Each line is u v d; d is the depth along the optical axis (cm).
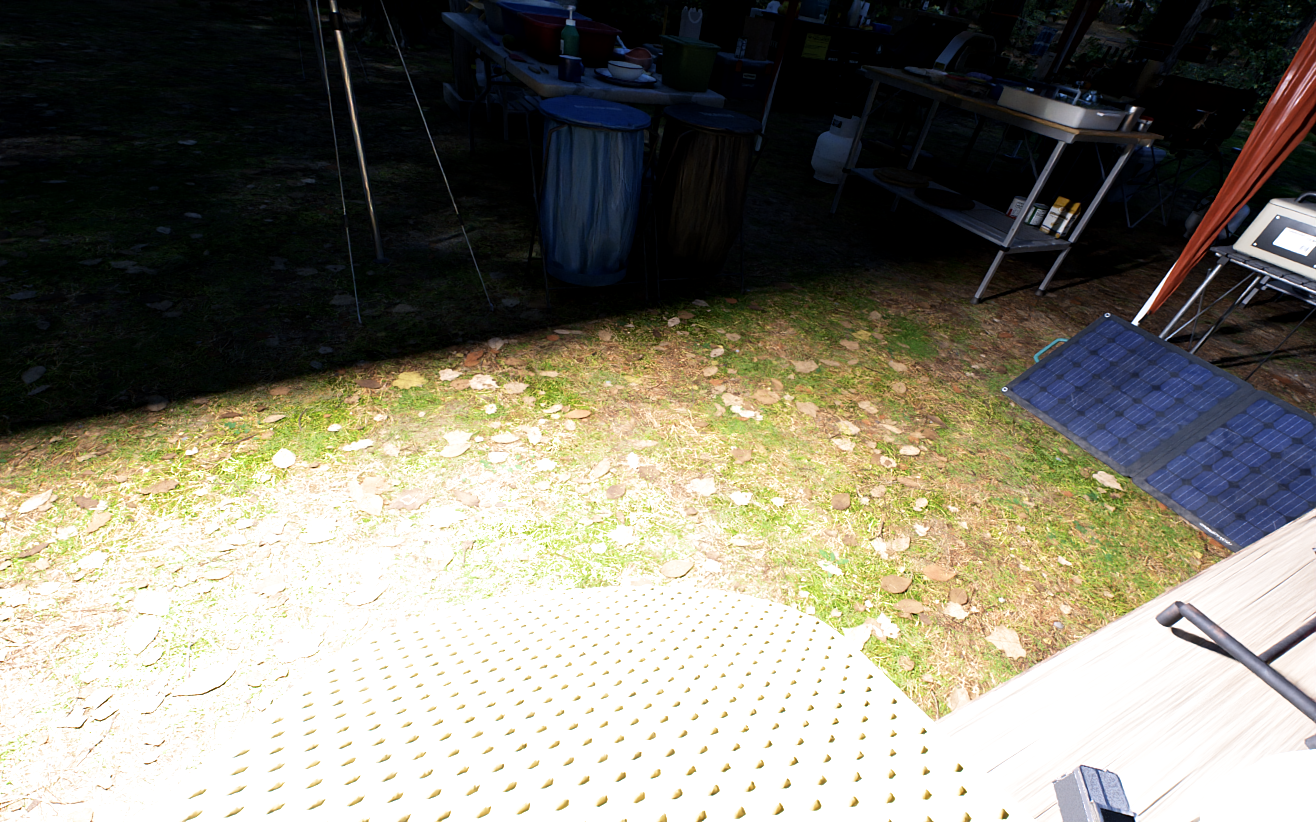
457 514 142.1
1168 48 890.0
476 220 283.6
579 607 13.3
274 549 127.5
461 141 380.6
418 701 9.2
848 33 601.5
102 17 513.5
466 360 192.4
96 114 321.9
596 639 11.6
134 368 166.6
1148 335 212.8
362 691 9.6
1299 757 34.3
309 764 7.5
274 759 7.6
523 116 437.9
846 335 245.6
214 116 348.5
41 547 120.1
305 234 246.4
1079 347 221.5
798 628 12.0
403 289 222.3
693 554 143.4
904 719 8.4
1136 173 494.7
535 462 160.0
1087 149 515.4
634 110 205.2
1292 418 182.0
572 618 12.8
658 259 247.3
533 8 279.2
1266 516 173.0
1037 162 556.1
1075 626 143.0
